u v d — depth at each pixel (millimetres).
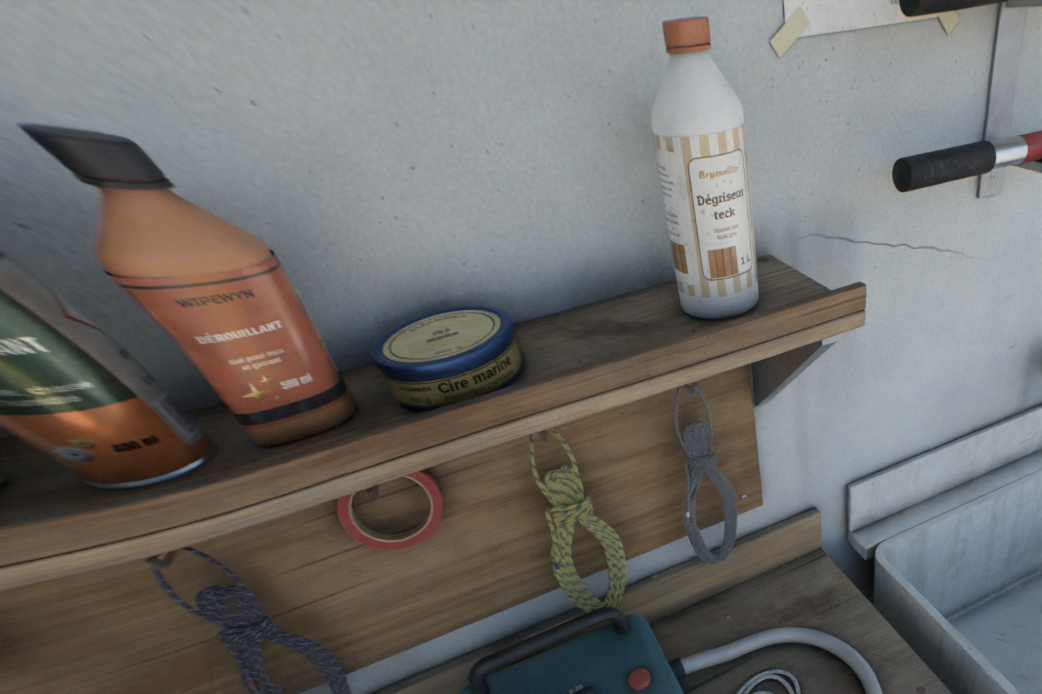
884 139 784
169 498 456
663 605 1003
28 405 468
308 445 540
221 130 523
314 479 492
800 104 715
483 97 579
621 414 794
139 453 499
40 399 467
